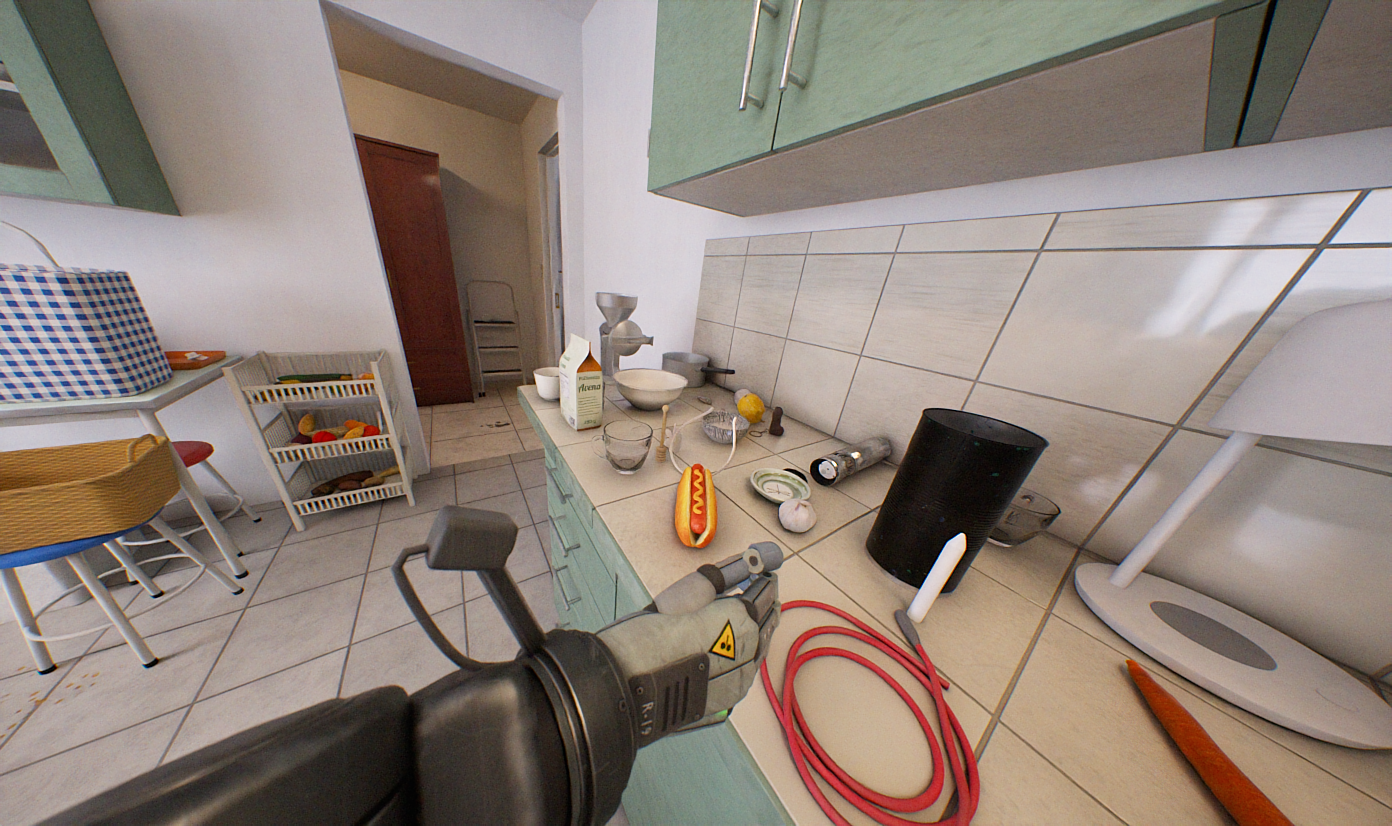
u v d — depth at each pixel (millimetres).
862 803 212
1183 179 383
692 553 405
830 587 376
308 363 1509
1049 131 358
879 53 352
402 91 2358
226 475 1527
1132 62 254
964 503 330
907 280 616
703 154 593
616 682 123
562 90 1638
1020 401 514
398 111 2384
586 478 533
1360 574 330
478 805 89
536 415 752
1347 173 314
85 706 885
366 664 1035
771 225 857
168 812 56
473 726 95
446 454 2202
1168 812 226
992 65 286
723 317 1042
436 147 2556
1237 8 206
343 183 1377
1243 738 272
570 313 2076
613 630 148
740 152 524
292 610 1168
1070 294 458
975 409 560
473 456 2210
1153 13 222
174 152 1146
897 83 343
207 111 1150
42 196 904
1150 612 365
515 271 3158
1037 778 236
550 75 1592
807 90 422
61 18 892
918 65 327
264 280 1364
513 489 1920
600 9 1422
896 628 336
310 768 69
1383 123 294
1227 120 311
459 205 2759
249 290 1353
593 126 1637
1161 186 395
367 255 1496
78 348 877
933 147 419
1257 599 376
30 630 887
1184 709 271
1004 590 396
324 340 1528
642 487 524
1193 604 381
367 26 1308
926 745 248
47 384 878
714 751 357
